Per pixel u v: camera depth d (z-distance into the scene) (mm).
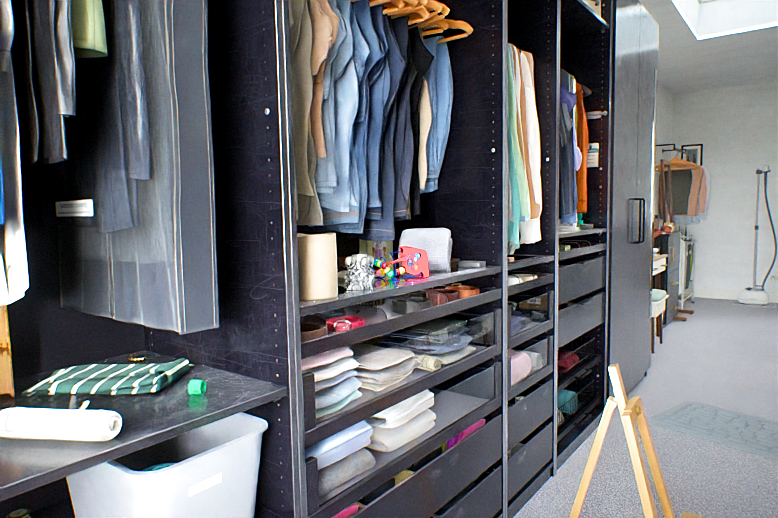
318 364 1294
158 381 1092
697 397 3355
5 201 874
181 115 977
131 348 1440
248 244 1170
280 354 1138
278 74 1072
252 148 1136
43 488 1284
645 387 3559
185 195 990
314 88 1481
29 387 1161
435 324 1874
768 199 6506
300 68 1364
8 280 916
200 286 1024
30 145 891
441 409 1872
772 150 6443
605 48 2819
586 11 2551
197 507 1025
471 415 1774
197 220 1013
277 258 1118
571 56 2926
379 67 1616
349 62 1509
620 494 2238
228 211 1202
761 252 6593
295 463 1150
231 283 1218
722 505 2141
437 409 1872
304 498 1175
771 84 6395
